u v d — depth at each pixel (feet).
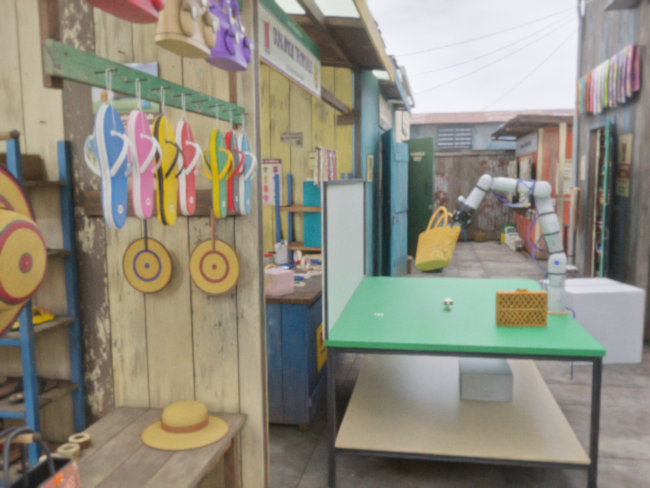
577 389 14.444
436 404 11.601
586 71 24.681
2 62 8.033
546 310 10.350
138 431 7.419
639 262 18.154
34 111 8.025
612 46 21.011
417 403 11.663
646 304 18.270
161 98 4.955
